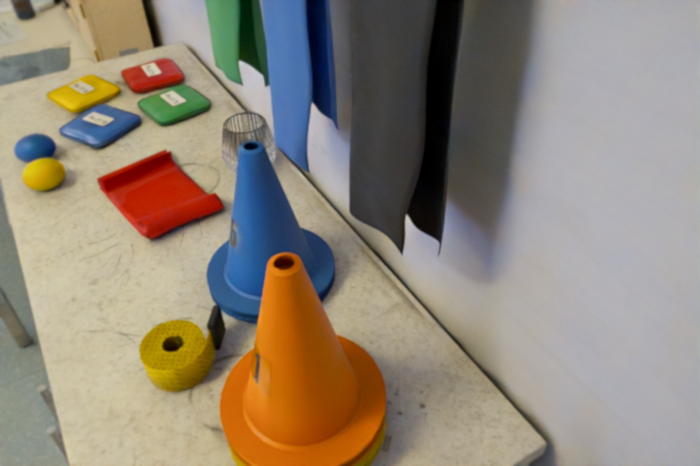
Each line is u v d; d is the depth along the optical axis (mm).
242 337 739
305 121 702
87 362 718
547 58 454
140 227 897
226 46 828
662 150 395
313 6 638
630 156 419
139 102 1165
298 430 566
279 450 575
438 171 542
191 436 641
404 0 429
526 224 546
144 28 1591
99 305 787
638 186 422
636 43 384
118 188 968
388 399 667
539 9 444
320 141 909
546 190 507
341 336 676
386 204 568
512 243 575
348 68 744
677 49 361
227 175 997
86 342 741
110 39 1564
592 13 404
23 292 2070
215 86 1234
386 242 829
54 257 859
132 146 1073
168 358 667
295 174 993
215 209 910
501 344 658
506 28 480
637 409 504
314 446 575
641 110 398
